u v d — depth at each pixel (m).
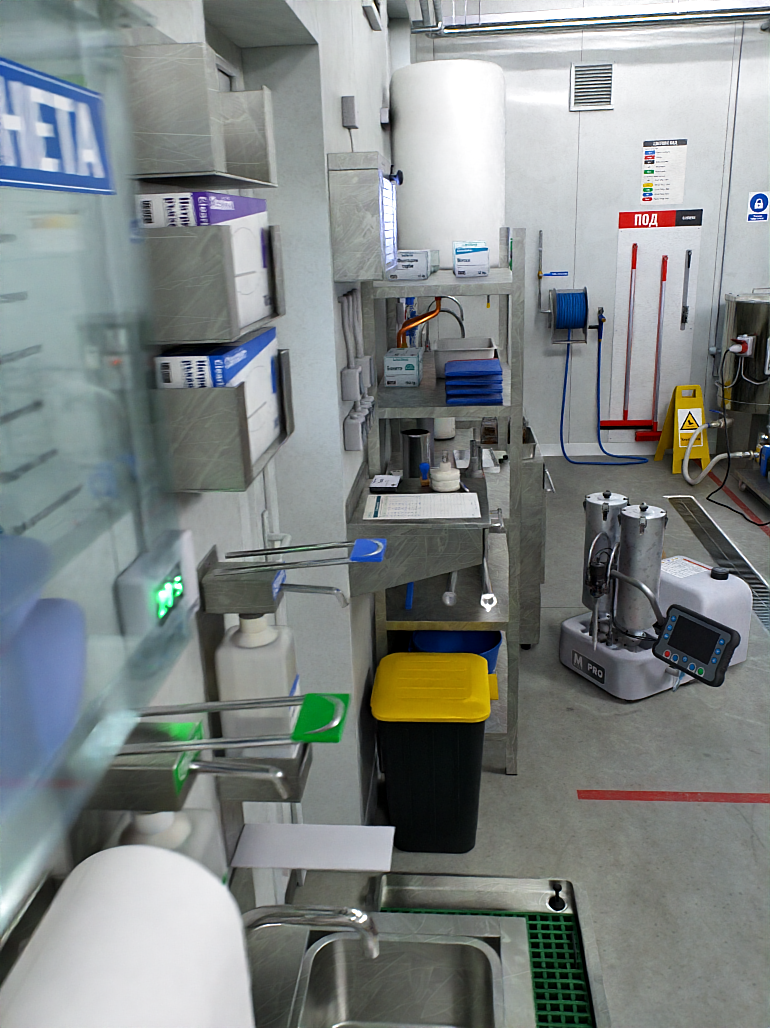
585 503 3.326
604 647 3.289
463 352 2.892
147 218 0.753
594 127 5.973
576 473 6.242
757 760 2.886
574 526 5.161
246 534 1.149
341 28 2.142
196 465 0.813
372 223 1.907
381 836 1.090
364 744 2.526
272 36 1.695
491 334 6.485
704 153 5.969
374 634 2.834
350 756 2.328
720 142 5.939
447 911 2.264
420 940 1.114
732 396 5.937
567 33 5.802
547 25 5.397
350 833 1.098
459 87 3.064
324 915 0.884
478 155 3.156
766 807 2.656
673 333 6.366
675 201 6.080
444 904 2.317
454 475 2.352
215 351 0.813
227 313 0.764
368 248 1.925
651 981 2.066
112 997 0.451
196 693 0.939
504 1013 1.007
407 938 1.118
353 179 1.881
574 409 6.616
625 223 6.149
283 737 0.599
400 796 2.443
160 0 0.841
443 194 3.179
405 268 2.610
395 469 3.134
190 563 0.826
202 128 0.716
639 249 6.198
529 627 3.627
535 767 2.893
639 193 6.085
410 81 3.103
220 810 1.025
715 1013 1.976
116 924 0.493
